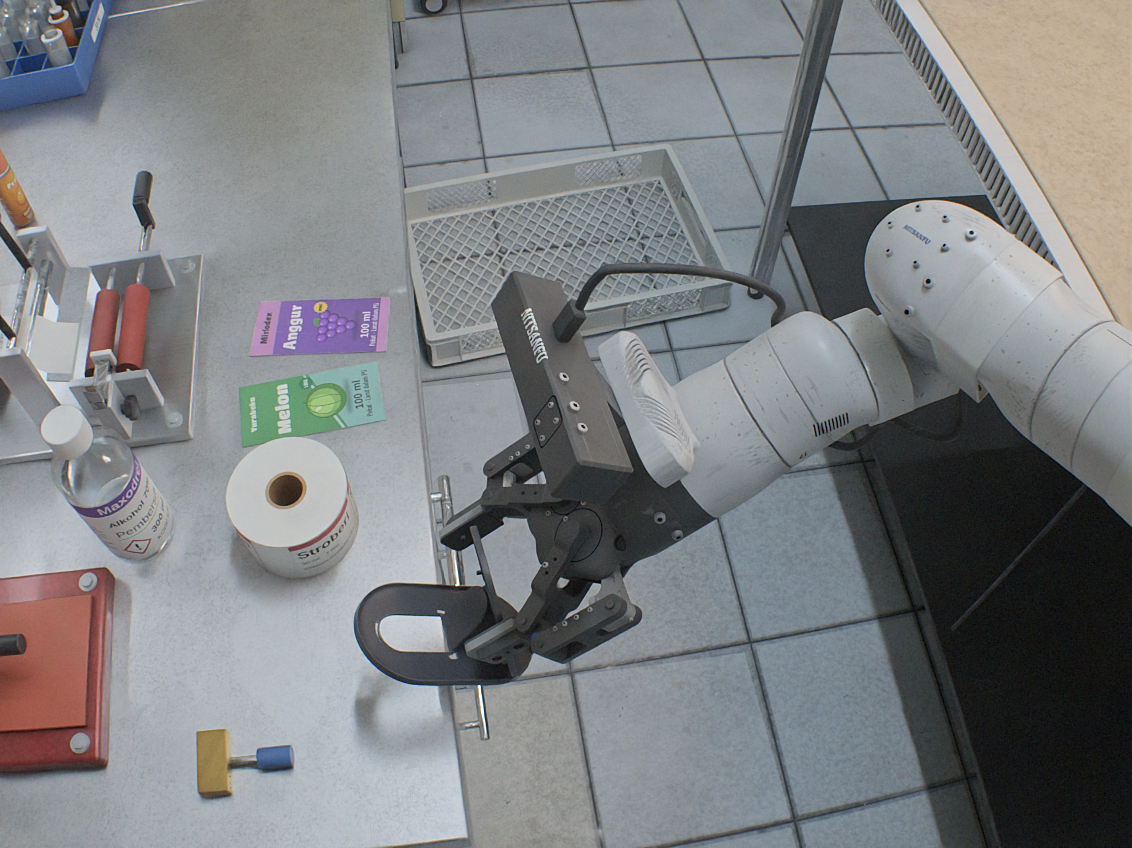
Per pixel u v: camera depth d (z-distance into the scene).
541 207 2.094
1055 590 1.369
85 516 0.636
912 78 2.396
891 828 1.394
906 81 2.387
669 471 0.462
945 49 1.007
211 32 1.078
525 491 0.572
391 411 0.787
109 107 1.004
